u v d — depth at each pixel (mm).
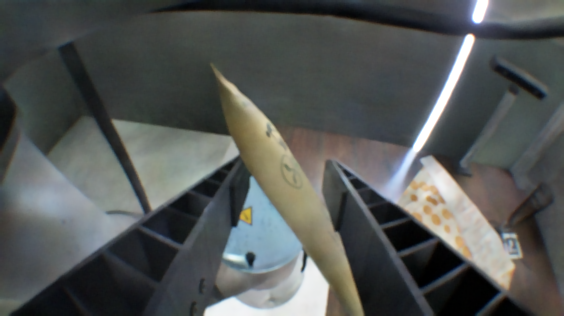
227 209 65
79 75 55
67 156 1407
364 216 51
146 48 1188
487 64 700
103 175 1322
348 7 52
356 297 73
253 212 171
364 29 953
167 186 1321
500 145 627
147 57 1239
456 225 387
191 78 1330
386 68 1076
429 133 1261
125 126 1702
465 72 882
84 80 58
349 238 61
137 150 1515
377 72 1106
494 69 309
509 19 506
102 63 1296
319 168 485
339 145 538
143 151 1512
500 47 596
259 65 1205
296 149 520
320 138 551
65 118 1577
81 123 1720
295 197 72
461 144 909
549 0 292
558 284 233
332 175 81
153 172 1387
